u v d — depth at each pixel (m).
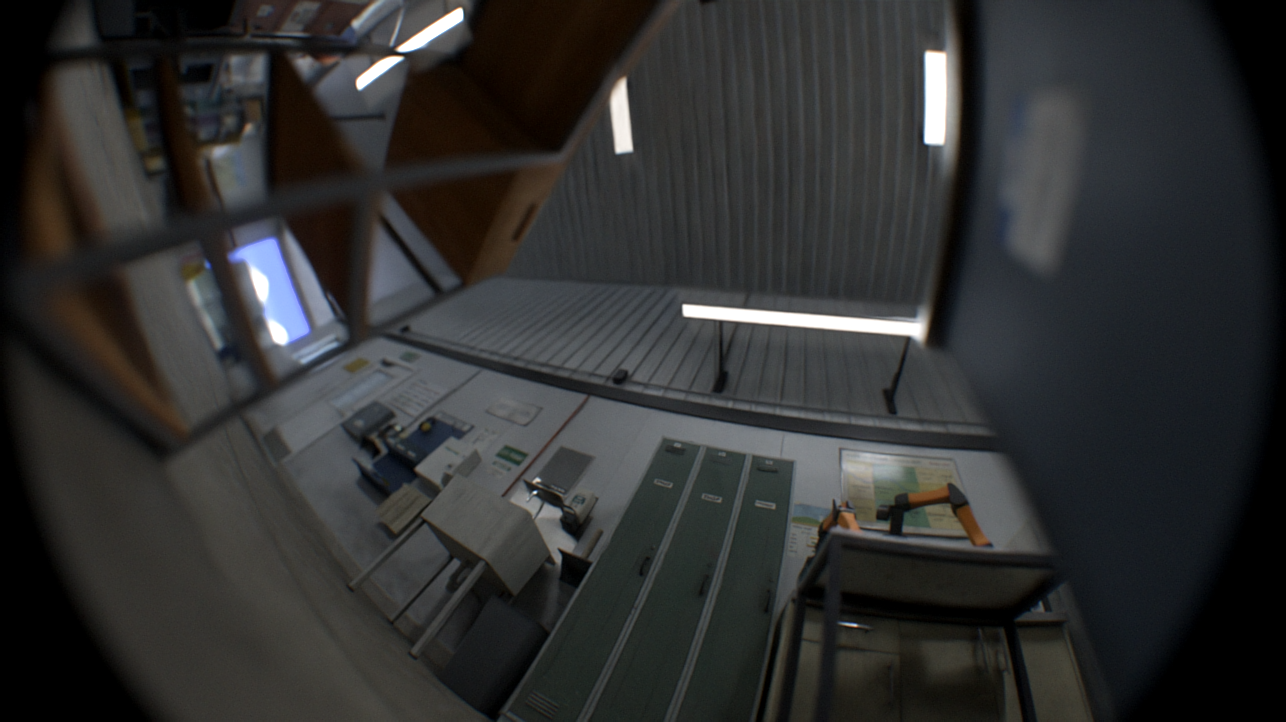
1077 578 0.151
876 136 3.951
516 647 1.058
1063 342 0.245
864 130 3.989
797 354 3.809
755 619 1.143
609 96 0.748
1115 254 0.177
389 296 7.602
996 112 0.358
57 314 0.109
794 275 5.195
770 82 4.239
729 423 2.958
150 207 2.093
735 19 4.037
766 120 4.479
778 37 3.935
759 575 1.327
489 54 0.793
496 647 1.050
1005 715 0.467
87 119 0.384
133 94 1.197
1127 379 0.156
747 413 3.014
